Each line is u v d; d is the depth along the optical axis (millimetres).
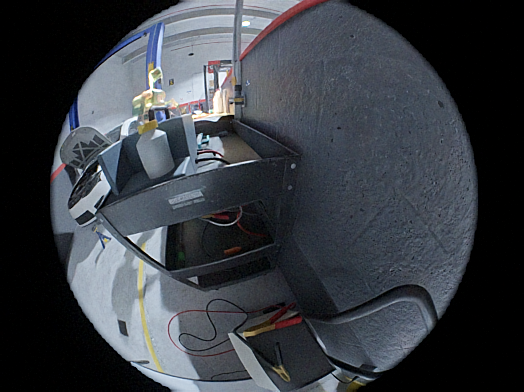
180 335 369
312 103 228
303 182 364
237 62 487
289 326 219
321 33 82
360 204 199
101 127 1372
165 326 386
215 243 511
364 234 197
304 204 388
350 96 140
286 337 193
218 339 424
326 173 268
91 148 598
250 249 498
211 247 495
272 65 279
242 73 529
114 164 130
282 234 398
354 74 106
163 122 187
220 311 584
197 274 384
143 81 2661
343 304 258
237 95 584
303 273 500
